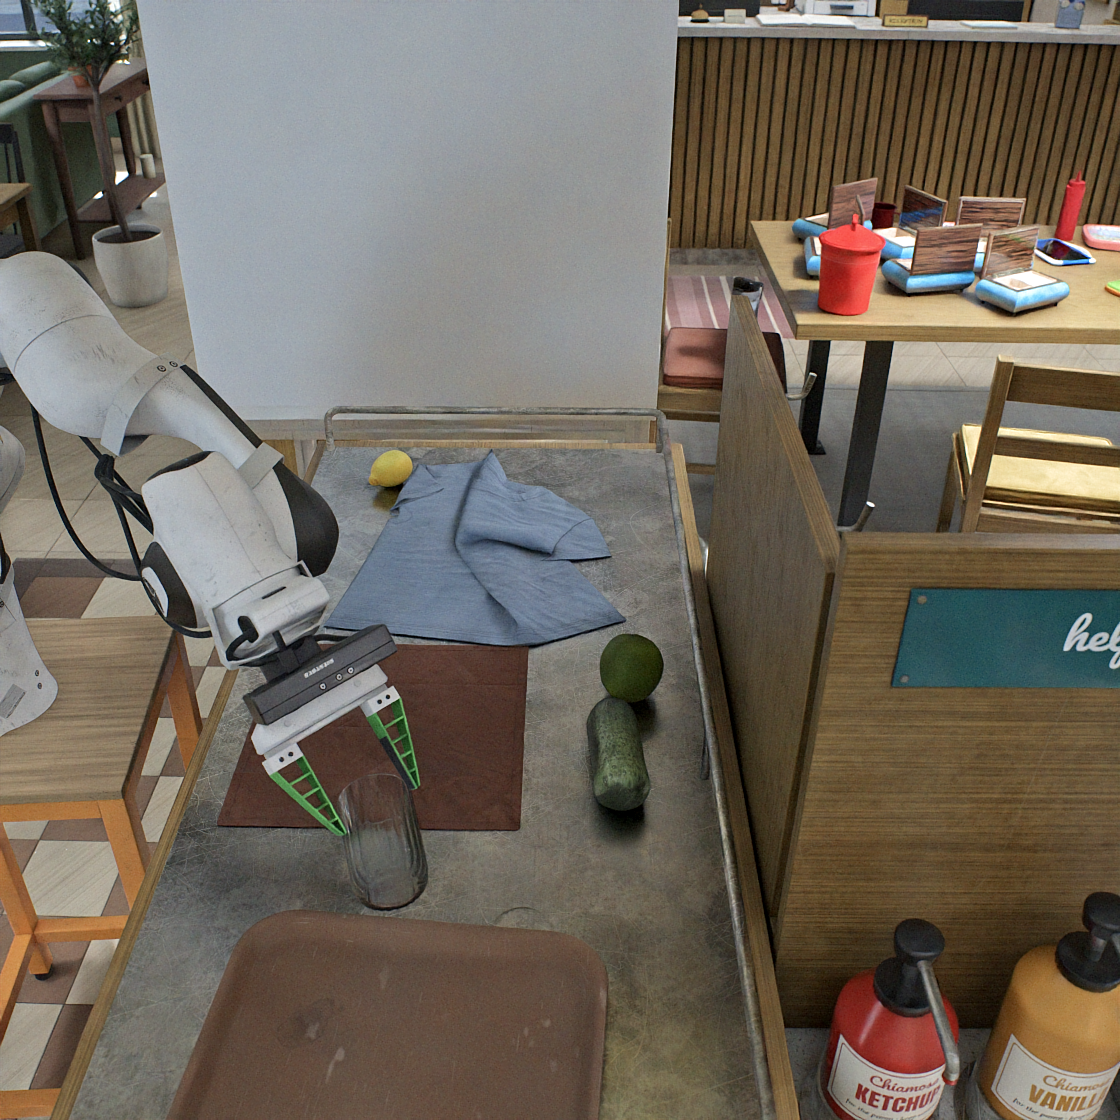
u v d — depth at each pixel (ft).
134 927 3.324
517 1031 3.025
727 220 17.831
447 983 3.151
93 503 11.966
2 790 4.680
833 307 9.638
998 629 2.602
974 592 2.548
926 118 16.938
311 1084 2.891
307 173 6.274
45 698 5.107
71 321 3.457
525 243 6.486
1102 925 2.666
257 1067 2.930
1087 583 2.540
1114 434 13.338
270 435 7.209
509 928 3.236
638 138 6.168
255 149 6.203
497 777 3.847
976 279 10.464
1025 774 2.855
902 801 2.910
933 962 2.734
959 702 2.731
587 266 6.558
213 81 6.010
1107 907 2.696
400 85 6.023
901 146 17.212
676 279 17.789
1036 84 16.681
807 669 2.895
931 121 16.960
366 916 3.269
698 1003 3.111
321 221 6.419
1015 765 2.839
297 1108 2.835
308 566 3.511
